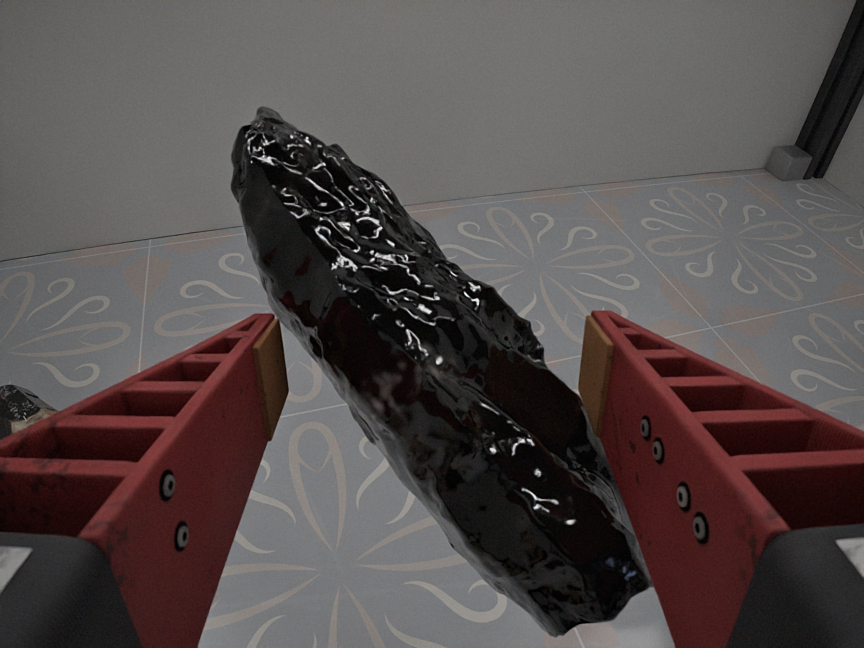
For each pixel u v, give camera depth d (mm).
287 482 382
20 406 362
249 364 95
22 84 443
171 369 88
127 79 469
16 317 480
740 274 586
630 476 88
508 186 670
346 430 416
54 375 436
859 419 447
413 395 95
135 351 460
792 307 551
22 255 540
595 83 612
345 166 110
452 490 97
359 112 555
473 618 323
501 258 581
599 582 87
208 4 451
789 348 506
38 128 470
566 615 91
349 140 572
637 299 545
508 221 632
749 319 533
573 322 516
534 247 599
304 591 329
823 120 713
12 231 521
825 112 716
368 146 583
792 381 476
